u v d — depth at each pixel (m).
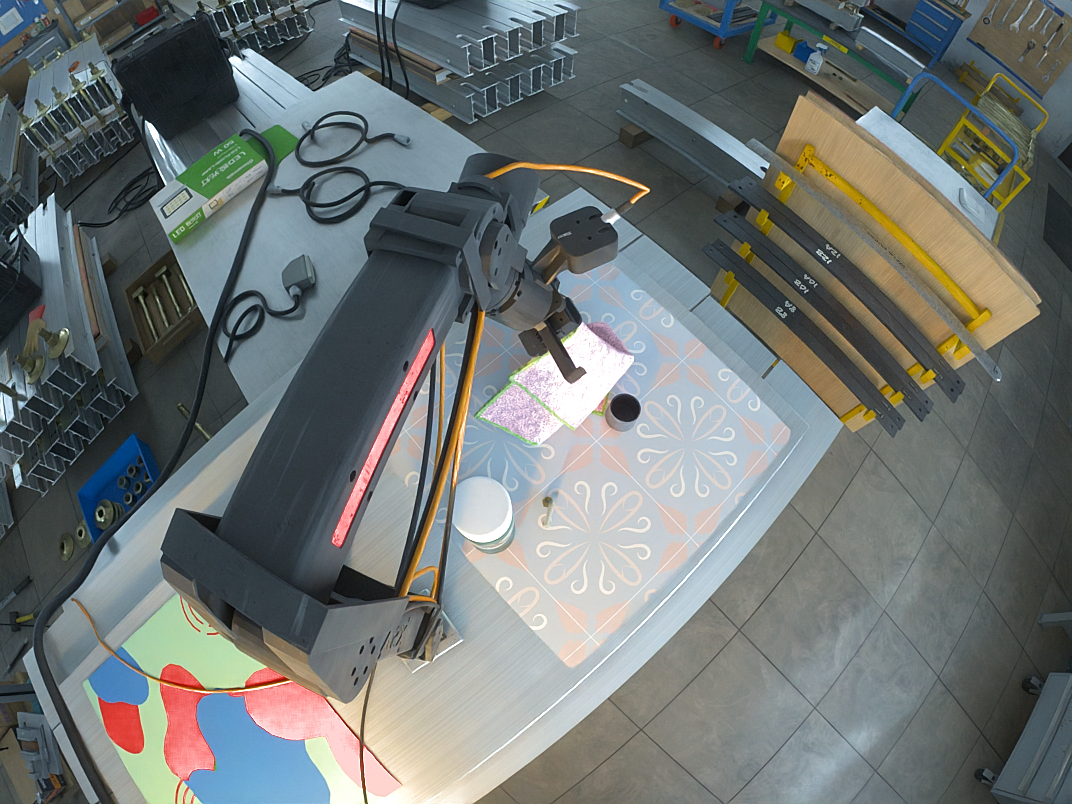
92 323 1.609
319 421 0.211
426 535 0.285
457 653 0.580
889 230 1.048
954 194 1.602
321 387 0.219
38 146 2.063
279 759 0.507
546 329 0.433
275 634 0.163
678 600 0.627
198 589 0.200
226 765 0.494
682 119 2.123
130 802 0.446
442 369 0.433
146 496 0.963
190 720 0.516
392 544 0.632
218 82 1.671
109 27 3.601
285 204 1.356
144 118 1.572
